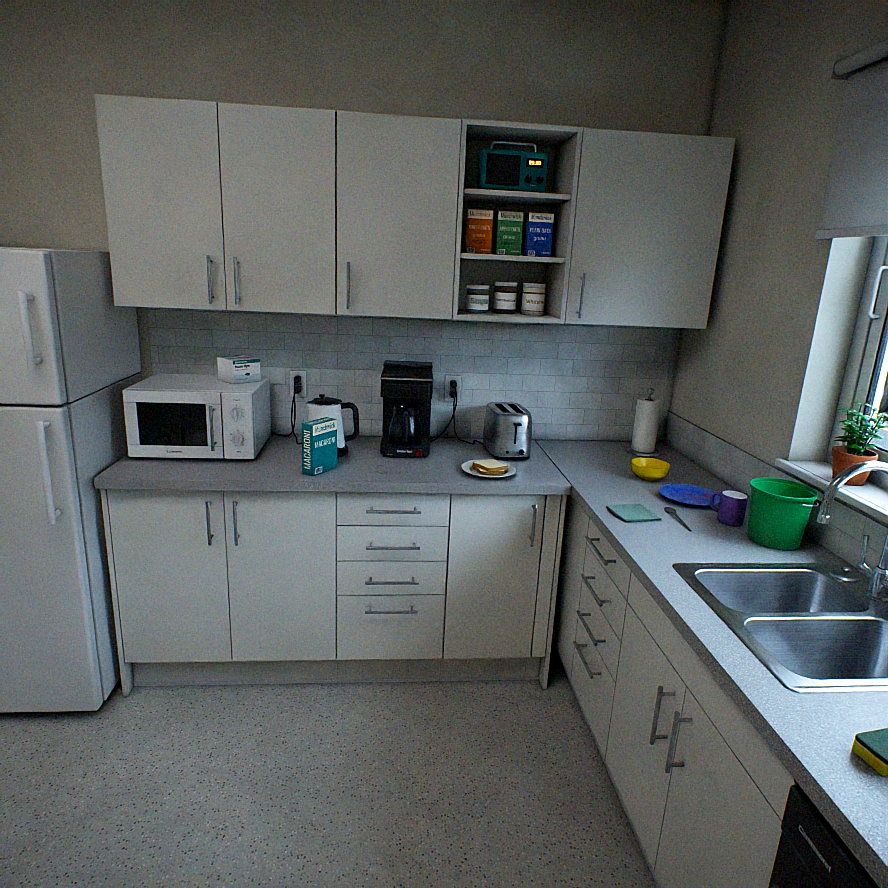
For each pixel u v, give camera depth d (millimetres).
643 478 2387
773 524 1819
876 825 917
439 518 2344
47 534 2092
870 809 944
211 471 2273
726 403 2434
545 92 2515
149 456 2347
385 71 2445
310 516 2297
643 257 2400
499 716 2422
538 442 2856
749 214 2305
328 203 2251
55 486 2050
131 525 2248
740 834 1267
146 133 2140
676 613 1476
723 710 1339
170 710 2371
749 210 2305
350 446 2658
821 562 1769
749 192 2308
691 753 1472
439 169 2252
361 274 2327
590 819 1986
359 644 2460
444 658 2586
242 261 2279
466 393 2817
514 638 2513
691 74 2544
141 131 2137
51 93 2368
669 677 1592
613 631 1983
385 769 2143
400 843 1873
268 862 1795
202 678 2513
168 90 2399
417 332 2724
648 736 1709
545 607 2487
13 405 1997
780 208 2123
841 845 980
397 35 2415
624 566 1903
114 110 2114
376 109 2479
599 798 2066
